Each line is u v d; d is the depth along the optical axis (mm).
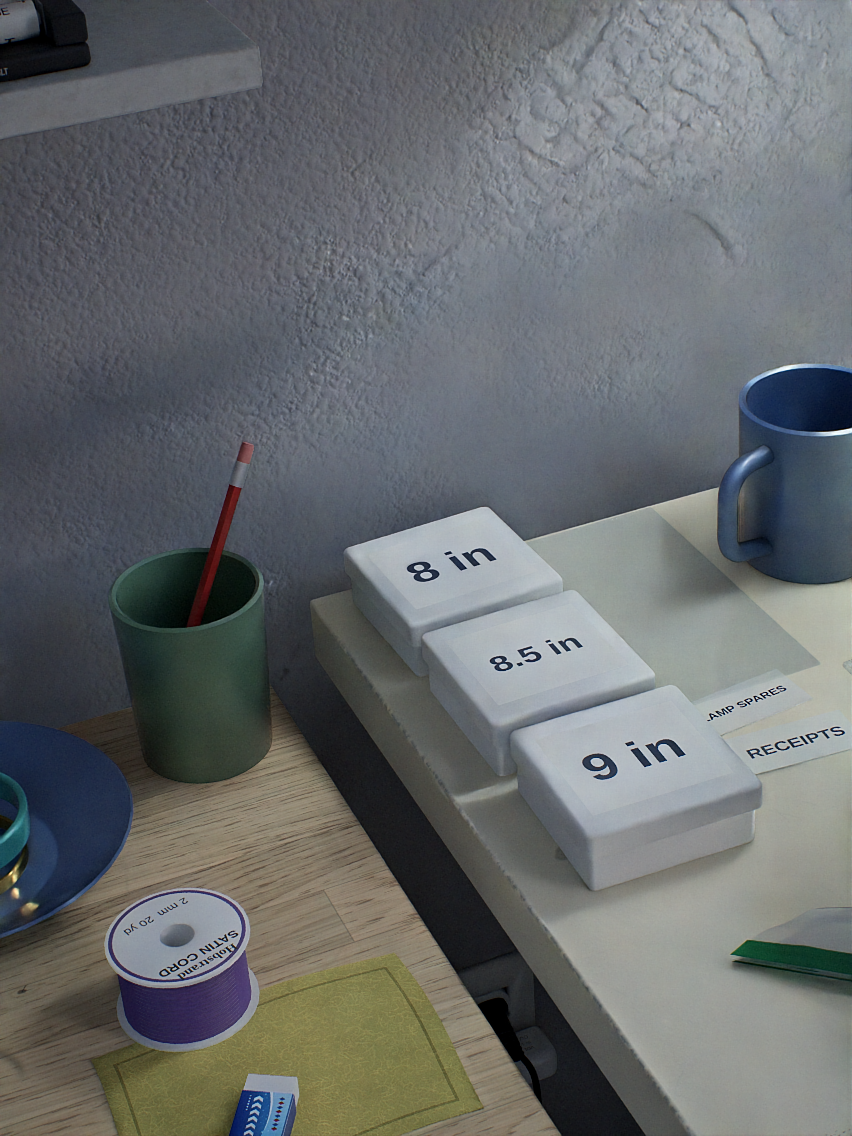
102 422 1153
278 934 1055
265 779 1158
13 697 1213
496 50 1139
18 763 1153
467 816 1060
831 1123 882
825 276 1295
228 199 1120
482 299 1209
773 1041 922
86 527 1179
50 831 1124
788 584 1213
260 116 1105
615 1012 942
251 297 1152
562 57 1156
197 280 1135
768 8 1192
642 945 976
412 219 1167
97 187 1089
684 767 1024
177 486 1189
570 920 993
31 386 1127
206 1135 949
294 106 1109
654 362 1276
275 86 1100
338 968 1032
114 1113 963
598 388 1269
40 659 1208
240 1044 994
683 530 1267
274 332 1167
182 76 864
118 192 1094
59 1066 990
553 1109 1558
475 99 1148
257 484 1209
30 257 1092
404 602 1156
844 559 1204
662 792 1010
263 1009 1012
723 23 1185
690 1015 938
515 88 1154
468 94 1145
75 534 1179
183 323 1144
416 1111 953
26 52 849
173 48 873
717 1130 883
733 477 1161
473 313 1211
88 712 1237
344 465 1226
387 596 1162
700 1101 896
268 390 1183
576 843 1002
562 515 1304
